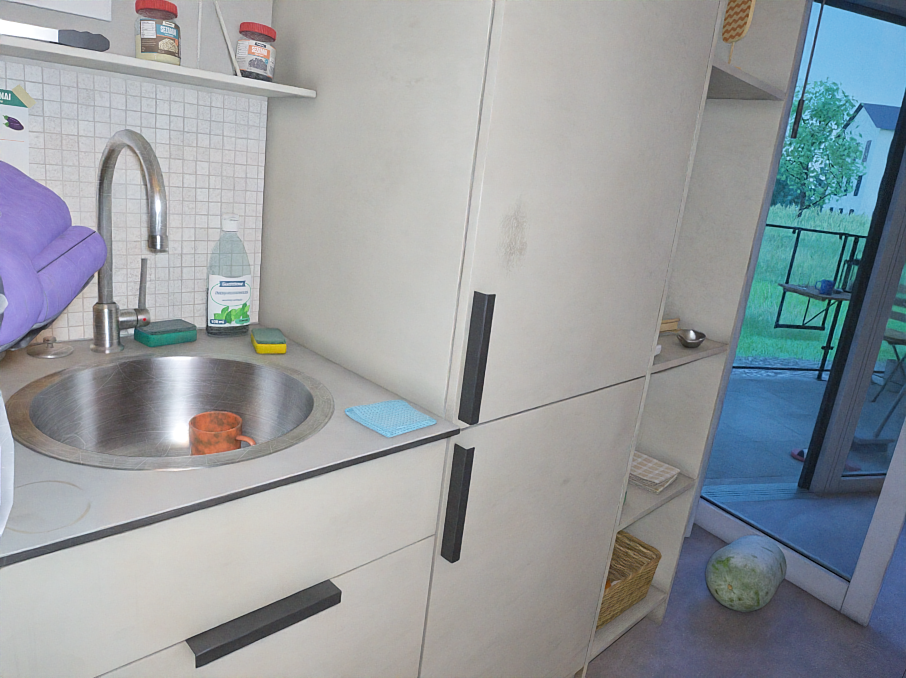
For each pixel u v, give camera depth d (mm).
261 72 1106
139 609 672
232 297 1206
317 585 849
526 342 1035
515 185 915
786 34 1498
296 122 1171
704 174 1679
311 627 863
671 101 1153
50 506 619
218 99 1165
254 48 1093
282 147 1214
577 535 1352
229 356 1113
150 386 1064
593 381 1223
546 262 1016
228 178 1220
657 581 1903
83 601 626
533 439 1128
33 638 599
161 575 681
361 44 1014
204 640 728
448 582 1063
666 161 1197
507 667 1294
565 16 893
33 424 778
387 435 873
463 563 1079
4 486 175
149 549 663
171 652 715
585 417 1238
